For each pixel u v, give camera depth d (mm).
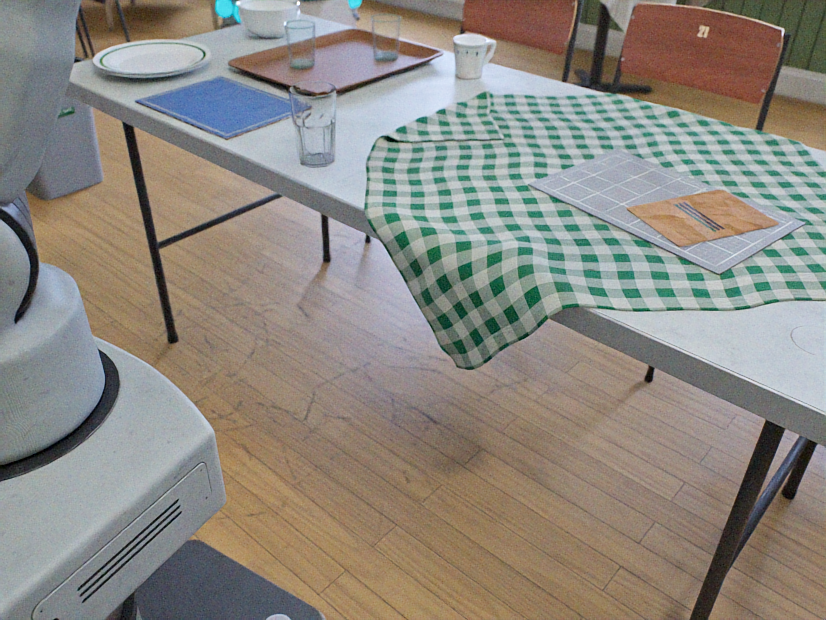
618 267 1050
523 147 1395
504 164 1330
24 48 515
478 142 1411
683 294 994
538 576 1497
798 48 3775
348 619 1413
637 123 1505
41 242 2540
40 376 621
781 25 3782
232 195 2853
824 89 3762
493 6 2363
